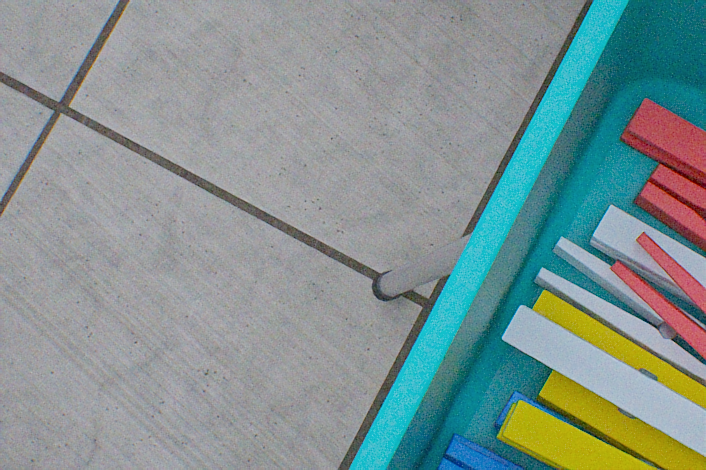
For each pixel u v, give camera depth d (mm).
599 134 456
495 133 1844
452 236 1820
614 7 332
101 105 1848
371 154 1838
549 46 1866
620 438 429
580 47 331
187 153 1837
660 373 431
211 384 1783
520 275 446
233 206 1825
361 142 1841
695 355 446
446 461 419
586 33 331
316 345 1793
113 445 1769
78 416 1775
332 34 1866
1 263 1809
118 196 1825
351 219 1823
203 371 1786
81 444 1769
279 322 1798
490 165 1837
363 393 1783
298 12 1871
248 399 1781
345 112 1847
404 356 1792
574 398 432
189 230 1818
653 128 443
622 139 453
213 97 1850
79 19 1867
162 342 1792
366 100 1850
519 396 431
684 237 451
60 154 1835
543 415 415
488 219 324
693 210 443
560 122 328
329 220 1822
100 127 1843
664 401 416
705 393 431
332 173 1833
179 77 1855
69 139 1838
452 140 1842
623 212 442
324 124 1845
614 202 454
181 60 1859
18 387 1781
